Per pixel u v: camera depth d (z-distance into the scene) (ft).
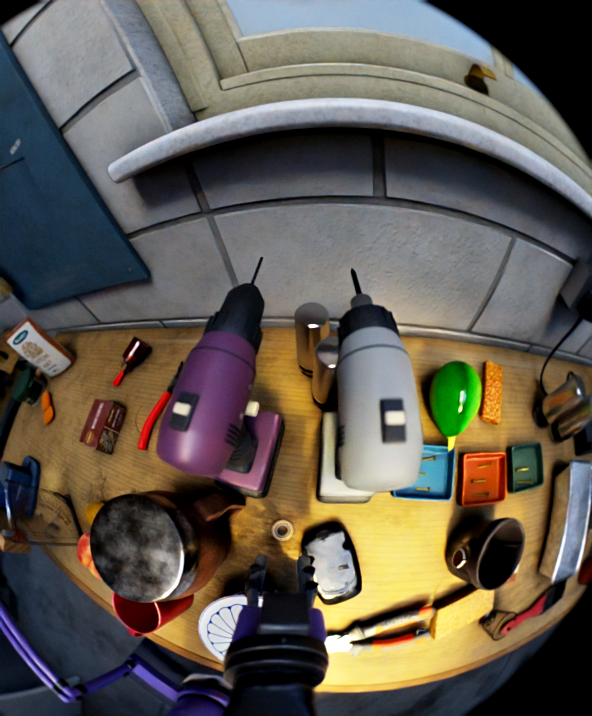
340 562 0.731
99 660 1.990
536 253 0.361
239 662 0.212
